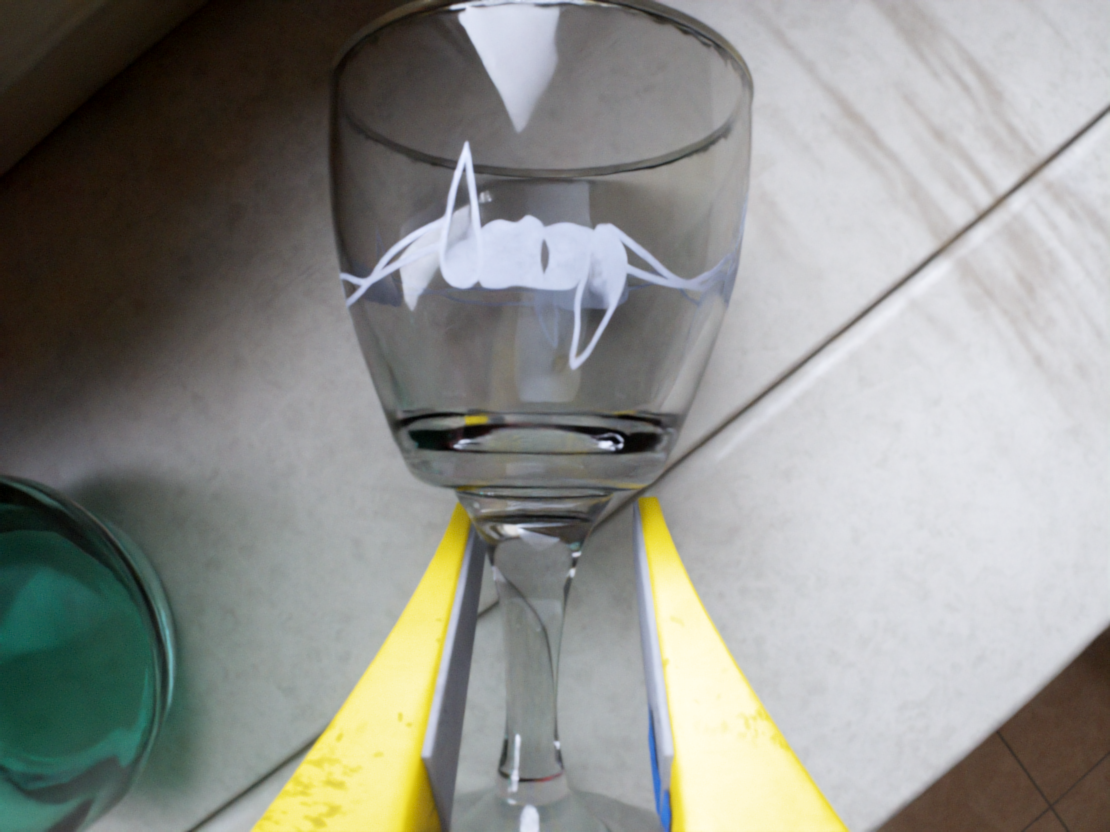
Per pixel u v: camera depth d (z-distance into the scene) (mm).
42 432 171
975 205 169
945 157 170
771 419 167
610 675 164
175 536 169
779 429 167
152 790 165
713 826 79
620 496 167
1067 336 166
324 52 176
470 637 125
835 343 170
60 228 175
